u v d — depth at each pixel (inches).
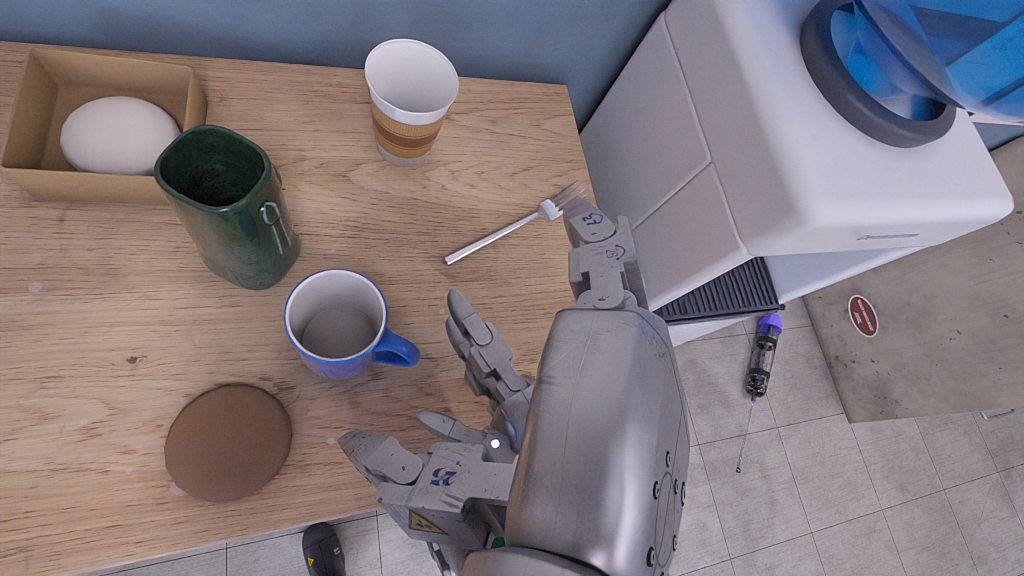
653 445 5.19
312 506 16.52
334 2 20.34
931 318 52.91
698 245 21.45
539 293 21.83
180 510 15.42
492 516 6.19
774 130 17.47
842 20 20.71
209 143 14.39
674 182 22.65
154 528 15.08
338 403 17.84
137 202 17.93
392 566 42.45
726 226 19.82
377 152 21.80
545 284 22.07
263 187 13.81
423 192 21.81
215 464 15.49
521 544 4.90
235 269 16.59
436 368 19.33
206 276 17.96
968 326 49.82
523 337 20.88
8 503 14.29
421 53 19.30
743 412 58.54
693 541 51.29
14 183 17.11
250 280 17.27
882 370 58.19
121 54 19.83
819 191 16.55
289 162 20.41
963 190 19.09
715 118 19.94
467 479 6.22
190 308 17.45
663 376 5.74
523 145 24.37
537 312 21.48
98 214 17.58
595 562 4.54
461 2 21.41
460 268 21.08
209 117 20.03
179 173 14.28
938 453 65.56
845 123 18.25
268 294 18.39
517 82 25.65
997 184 19.98
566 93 26.43
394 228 20.81
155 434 15.90
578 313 6.19
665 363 5.87
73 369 15.83
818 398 62.64
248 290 18.23
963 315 50.15
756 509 54.72
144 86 19.07
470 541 6.37
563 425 5.19
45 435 15.06
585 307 6.25
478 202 22.46
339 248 19.80
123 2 18.78
